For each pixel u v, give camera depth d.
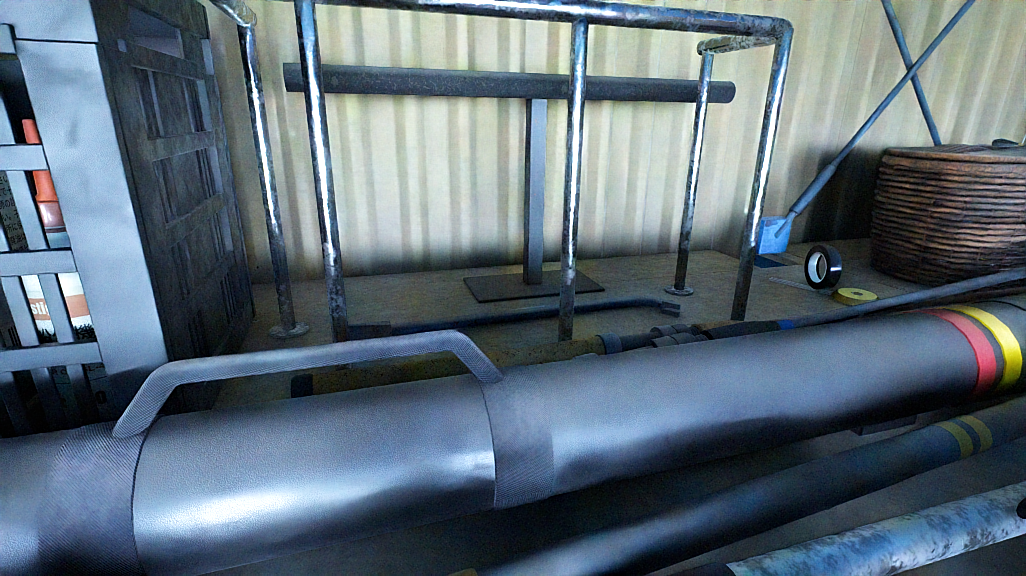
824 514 0.309
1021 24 0.998
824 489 0.286
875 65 0.918
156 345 0.316
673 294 0.685
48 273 0.288
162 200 0.352
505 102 0.742
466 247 0.786
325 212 0.390
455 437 0.263
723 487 0.331
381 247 0.764
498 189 0.789
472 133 0.743
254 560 0.245
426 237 0.774
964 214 0.672
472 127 0.741
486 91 0.601
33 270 0.285
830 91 0.908
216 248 0.470
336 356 0.255
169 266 0.338
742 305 0.553
